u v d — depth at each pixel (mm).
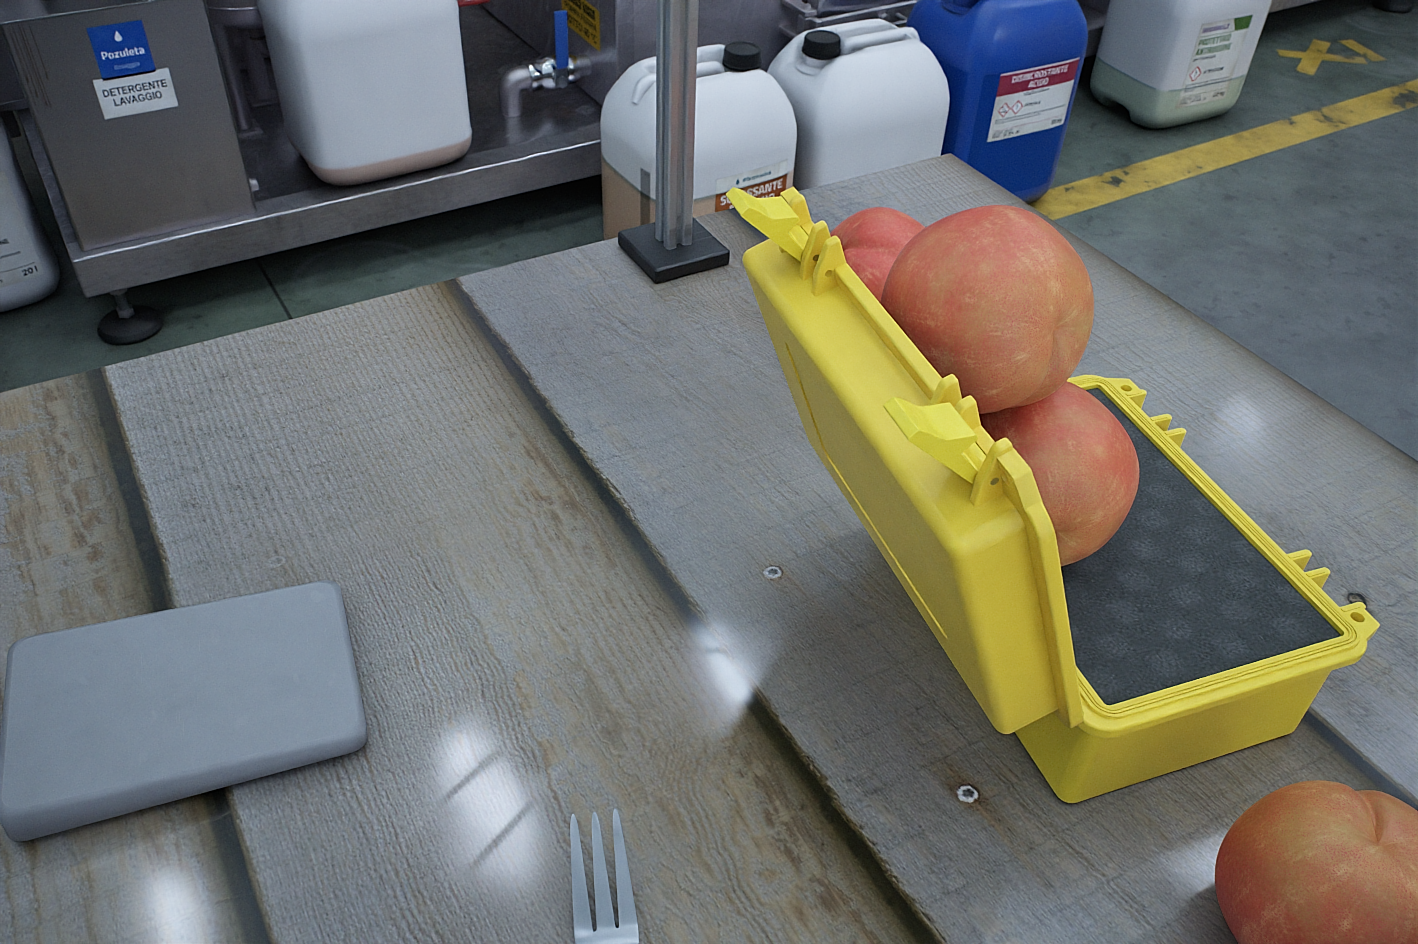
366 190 2025
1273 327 2090
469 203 2132
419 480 653
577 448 679
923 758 526
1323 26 3224
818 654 569
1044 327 438
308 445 672
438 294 794
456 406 704
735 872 481
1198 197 2450
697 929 462
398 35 1897
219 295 2051
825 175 2062
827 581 606
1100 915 472
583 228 2267
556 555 613
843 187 928
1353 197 2474
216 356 733
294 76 1894
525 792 506
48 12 1642
